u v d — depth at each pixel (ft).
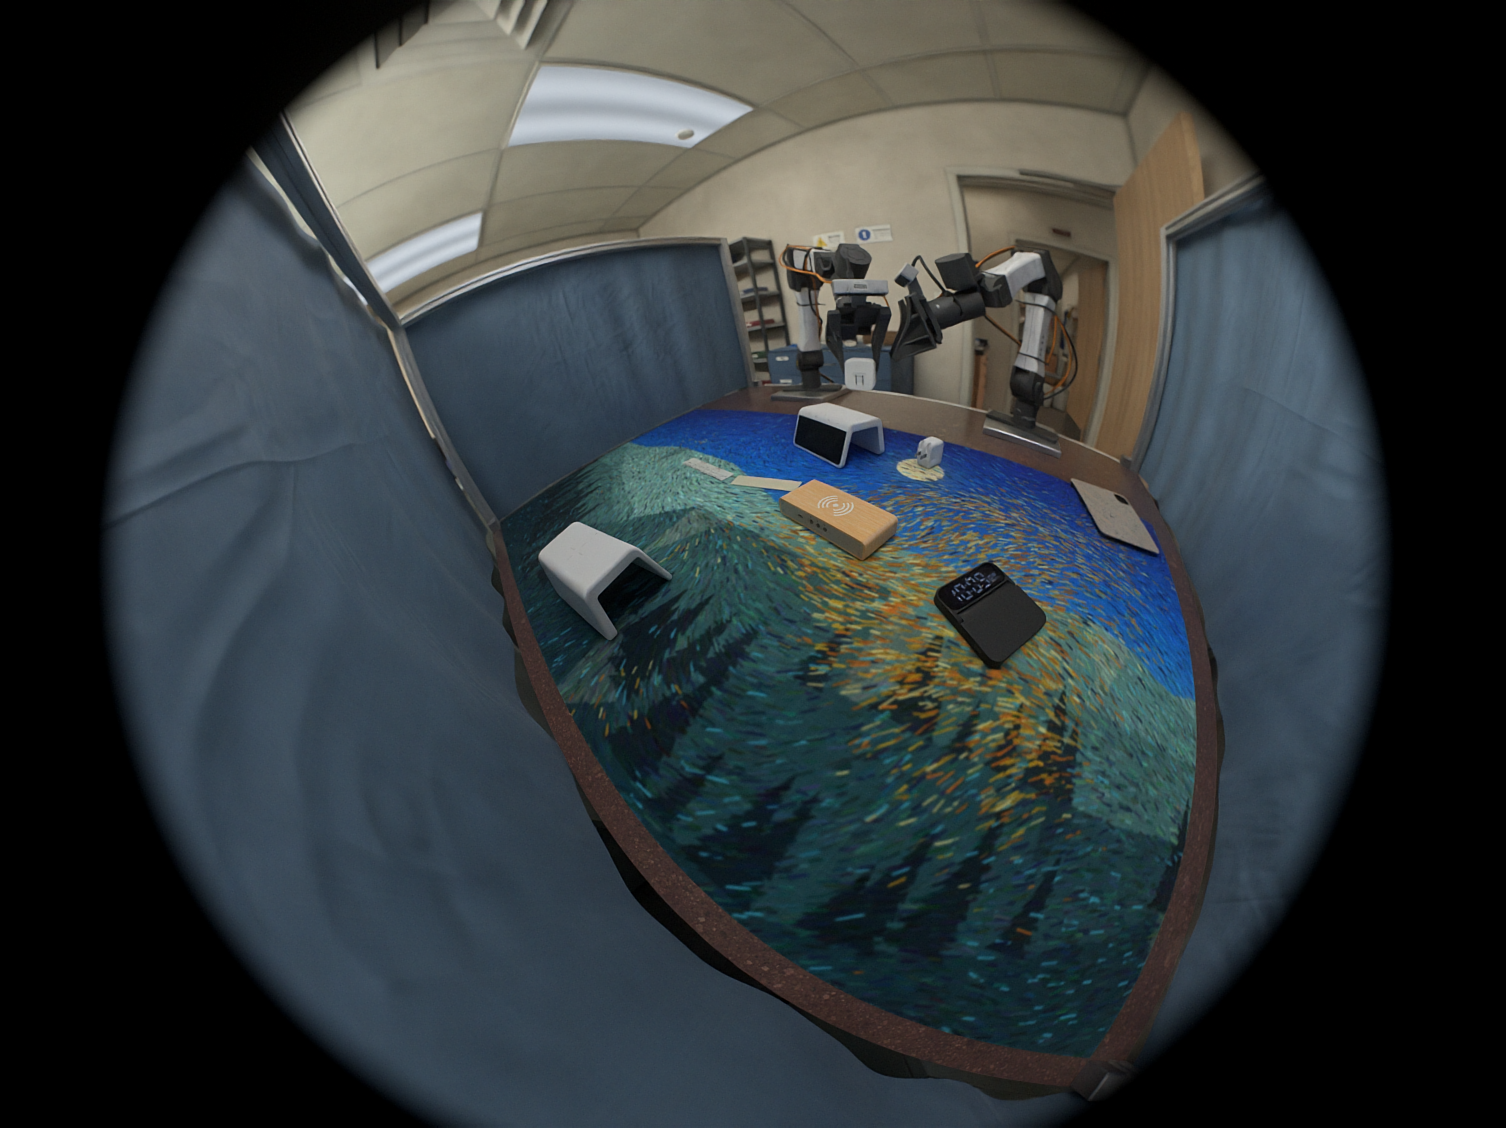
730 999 0.174
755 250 5.078
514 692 0.908
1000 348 5.949
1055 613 0.722
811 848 0.490
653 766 0.699
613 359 2.506
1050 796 0.368
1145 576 0.617
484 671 0.786
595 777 0.684
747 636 0.969
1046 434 1.512
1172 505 0.646
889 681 0.757
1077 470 1.274
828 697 0.768
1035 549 0.938
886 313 1.214
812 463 1.756
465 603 0.887
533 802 0.451
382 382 0.683
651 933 0.318
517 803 0.402
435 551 0.881
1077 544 0.882
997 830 0.378
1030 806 0.379
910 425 2.019
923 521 1.202
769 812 0.574
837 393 2.800
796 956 0.283
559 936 0.179
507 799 0.384
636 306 2.383
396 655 0.325
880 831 0.482
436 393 1.440
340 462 0.318
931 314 1.103
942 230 2.565
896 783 0.557
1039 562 0.888
